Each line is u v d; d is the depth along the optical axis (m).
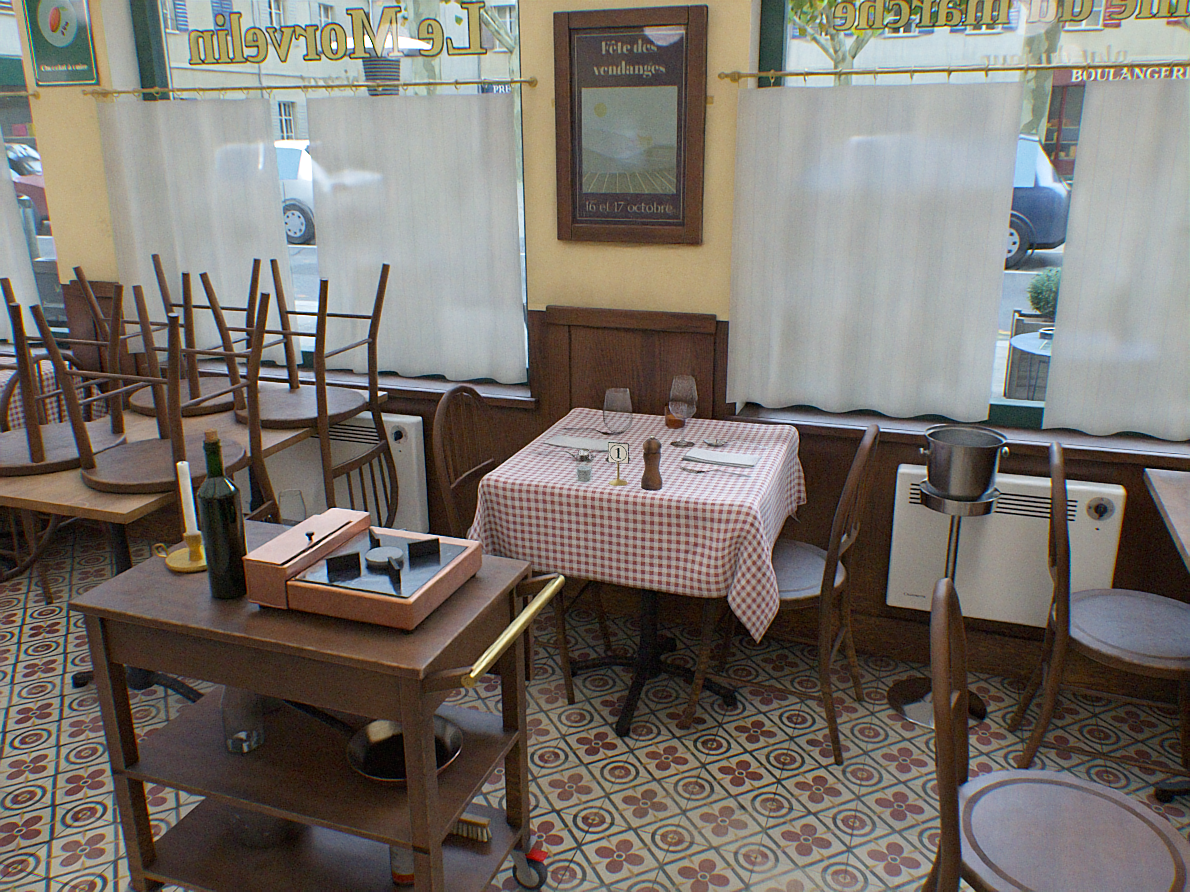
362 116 3.203
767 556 2.360
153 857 2.060
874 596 3.131
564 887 2.219
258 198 3.387
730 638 3.025
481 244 3.210
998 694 2.956
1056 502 2.253
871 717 2.847
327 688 1.729
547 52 2.991
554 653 3.210
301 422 3.023
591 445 2.814
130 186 3.533
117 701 1.926
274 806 1.851
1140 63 2.426
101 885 2.236
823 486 3.085
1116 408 2.658
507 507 2.566
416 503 3.515
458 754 2.001
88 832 2.406
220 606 1.831
